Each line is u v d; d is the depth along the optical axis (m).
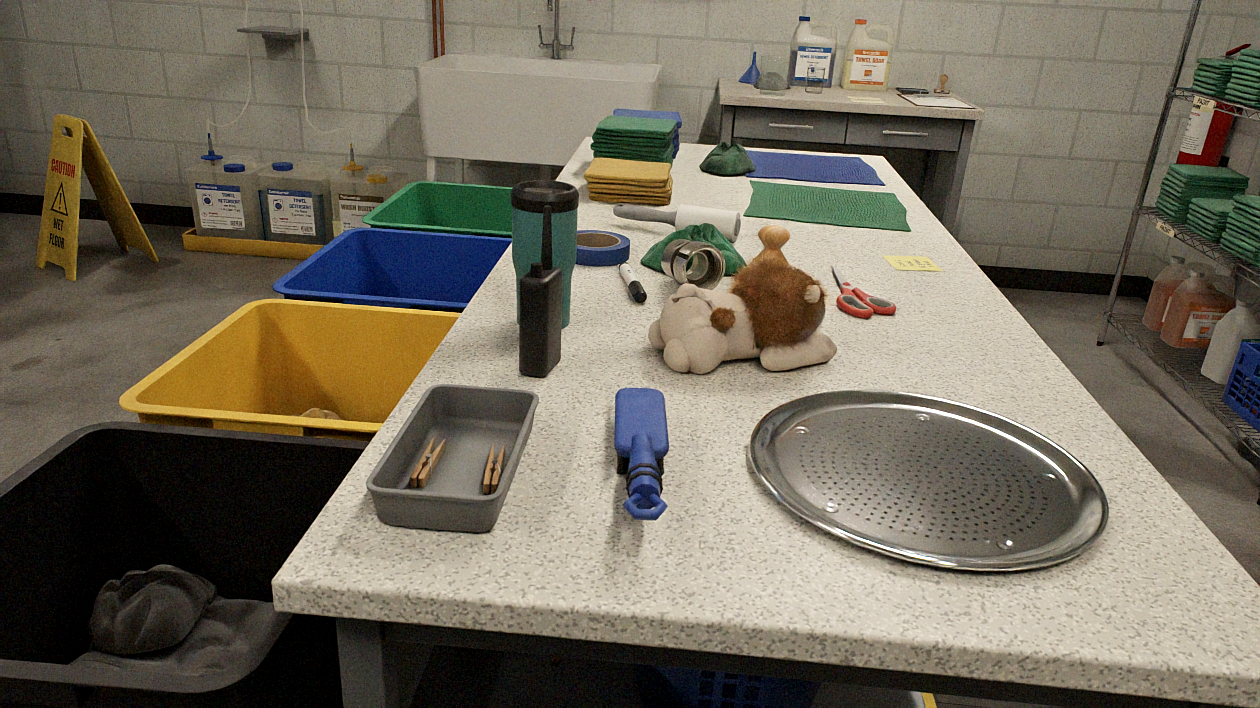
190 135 4.338
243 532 1.194
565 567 0.713
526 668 1.537
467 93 3.531
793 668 0.723
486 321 1.172
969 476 0.869
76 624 1.133
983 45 3.913
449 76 3.508
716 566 0.724
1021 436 0.942
